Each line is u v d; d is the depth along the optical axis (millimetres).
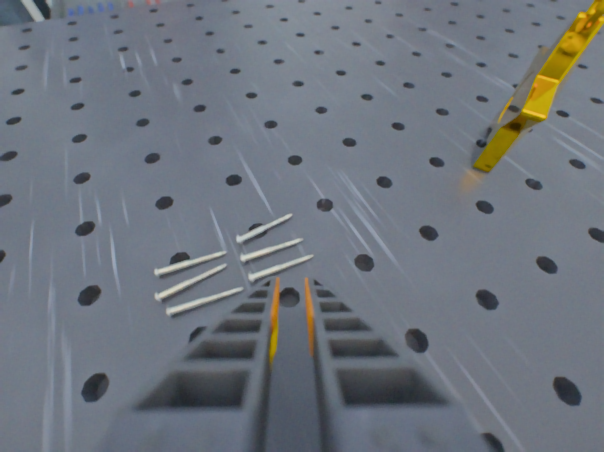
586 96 265
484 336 141
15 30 329
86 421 119
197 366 66
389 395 69
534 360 135
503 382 130
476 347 138
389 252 167
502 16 370
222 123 235
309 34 333
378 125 236
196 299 145
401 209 186
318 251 167
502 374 131
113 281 155
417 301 151
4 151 213
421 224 179
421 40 327
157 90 262
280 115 242
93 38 320
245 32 334
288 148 219
